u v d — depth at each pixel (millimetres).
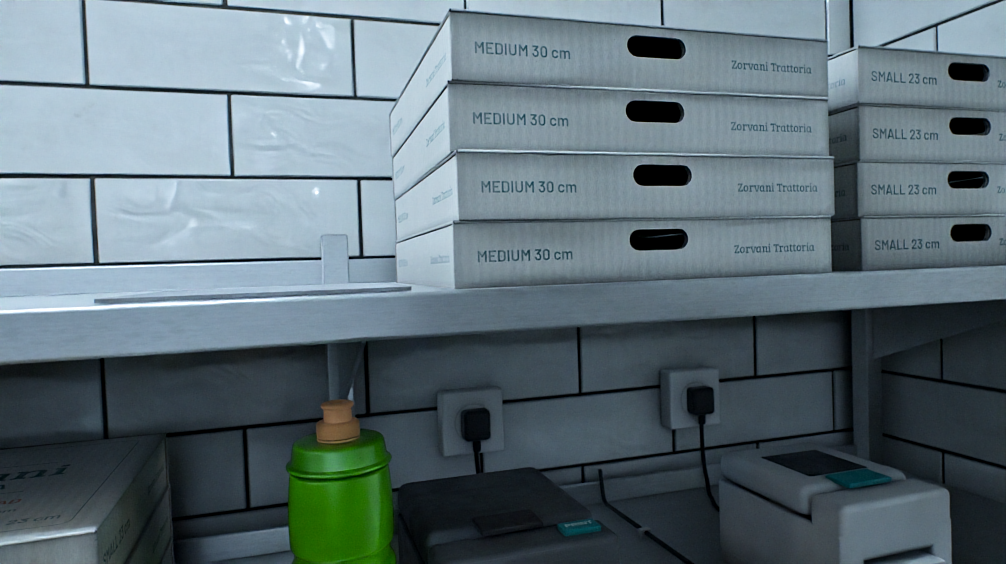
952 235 759
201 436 817
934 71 593
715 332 1038
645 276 505
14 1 749
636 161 499
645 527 819
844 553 570
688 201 512
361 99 870
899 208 589
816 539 597
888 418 1070
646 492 960
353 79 866
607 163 492
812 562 603
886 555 585
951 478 972
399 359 889
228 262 825
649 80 504
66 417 773
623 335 989
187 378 810
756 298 515
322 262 807
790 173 539
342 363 737
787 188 539
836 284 539
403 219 706
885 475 626
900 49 580
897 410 1054
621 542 804
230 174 823
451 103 462
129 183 788
